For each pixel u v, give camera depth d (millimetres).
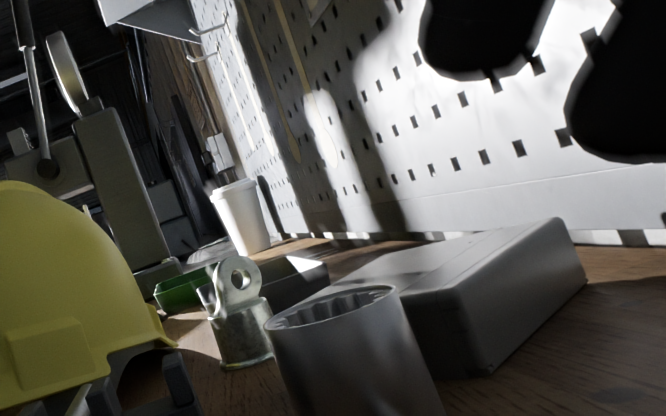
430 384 212
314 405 212
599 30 283
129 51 5453
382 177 581
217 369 406
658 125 76
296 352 211
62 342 341
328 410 209
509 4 85
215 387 365
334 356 204
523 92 345
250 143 1169
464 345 248
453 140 432
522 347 265
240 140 1279
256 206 1202
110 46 11435
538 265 291
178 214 2031
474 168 420
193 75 1822
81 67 5537
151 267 1063
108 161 1072
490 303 258
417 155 494
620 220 312
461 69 91
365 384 203
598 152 82
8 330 337
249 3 823
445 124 435
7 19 8750
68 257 376
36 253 364
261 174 1176
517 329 266
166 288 917
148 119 9402
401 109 492
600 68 79
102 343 365
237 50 994
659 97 75
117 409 252
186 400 237
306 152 806
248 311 386
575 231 457
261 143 1069
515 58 89
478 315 251
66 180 1078
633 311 264
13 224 371
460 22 87
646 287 287
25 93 12299
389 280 304
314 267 485
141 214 1071
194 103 2187
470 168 424
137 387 439
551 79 321
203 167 2599
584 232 449
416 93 459
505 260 274
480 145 403
